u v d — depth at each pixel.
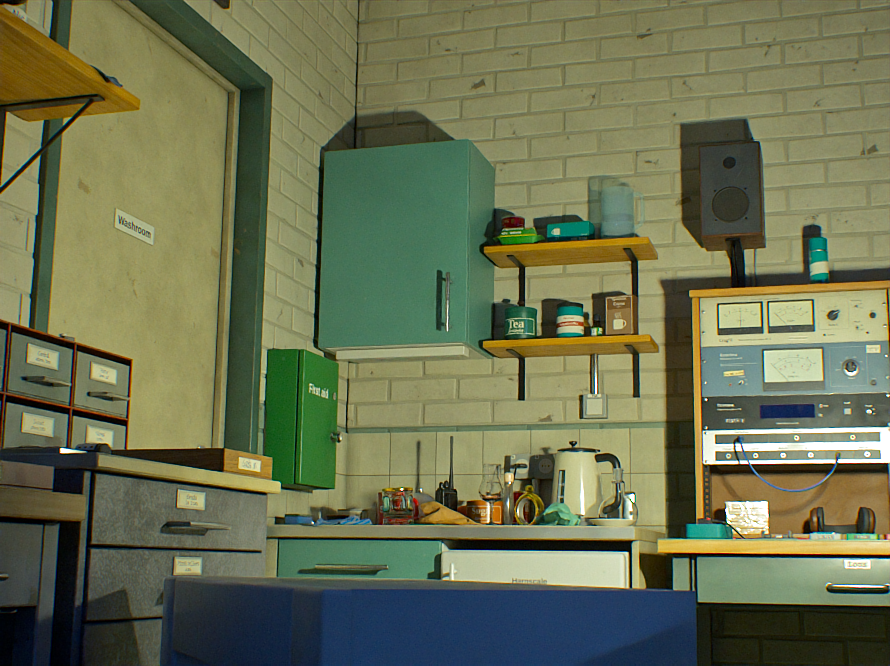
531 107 3.919
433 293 3.582
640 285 3.715
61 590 1.563
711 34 3.784
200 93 3.250
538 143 3.891
